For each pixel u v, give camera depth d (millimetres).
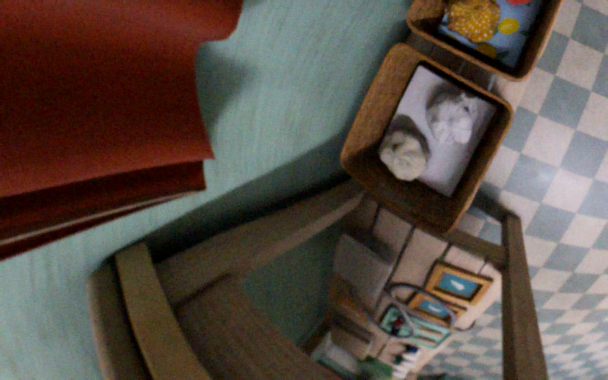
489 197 707
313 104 308
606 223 676
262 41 178
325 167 364
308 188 295
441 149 462
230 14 83
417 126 474
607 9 947
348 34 364
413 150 411
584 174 746
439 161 453
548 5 613
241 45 141
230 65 123
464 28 481
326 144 363
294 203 234
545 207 701
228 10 80
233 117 121
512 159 757
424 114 485
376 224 408
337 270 246
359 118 376
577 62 875
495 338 369
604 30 919
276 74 212
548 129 796
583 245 642
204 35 60
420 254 391
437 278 349
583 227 672
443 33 543
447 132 420
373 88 396
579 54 885
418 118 480
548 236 659
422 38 593
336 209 302
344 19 341
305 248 222
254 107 167
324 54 314
